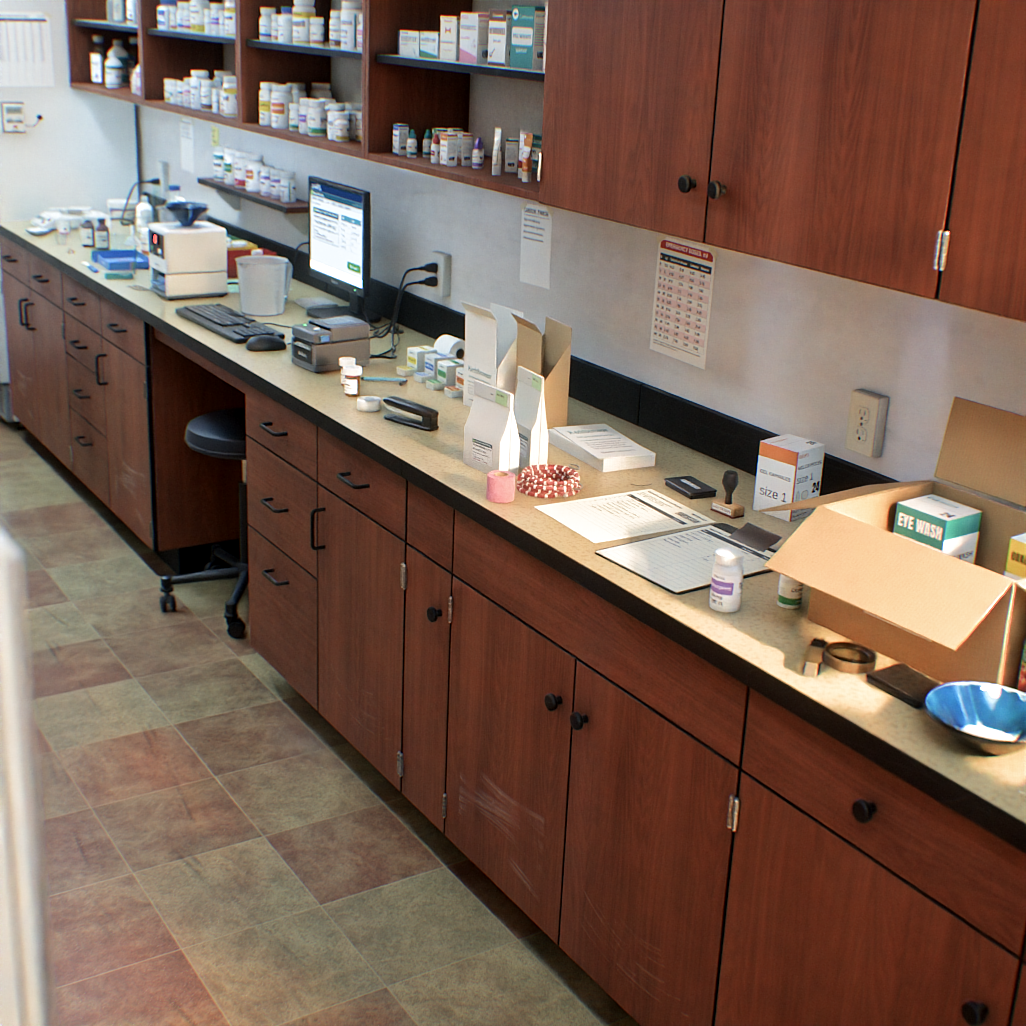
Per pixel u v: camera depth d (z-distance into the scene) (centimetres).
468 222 391.8
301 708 388.5
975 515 230.8
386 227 432.5
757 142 243.8
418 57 354.6
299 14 403.1
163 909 300.8
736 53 245.1
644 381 334.7
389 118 369.1
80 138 592.8
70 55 574.5
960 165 208.6
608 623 248.6
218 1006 272.8
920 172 215.0
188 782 349.5
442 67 335.5
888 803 196.8
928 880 192.4
